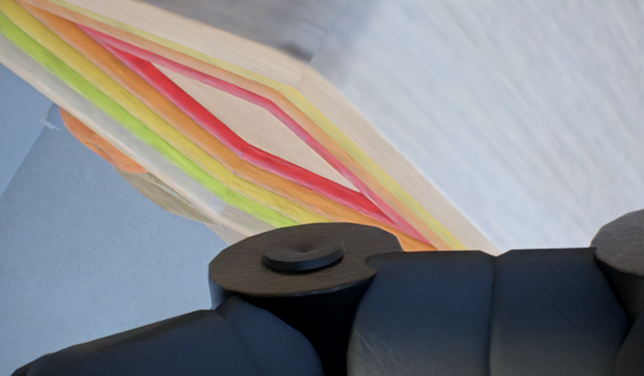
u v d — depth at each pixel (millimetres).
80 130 572
